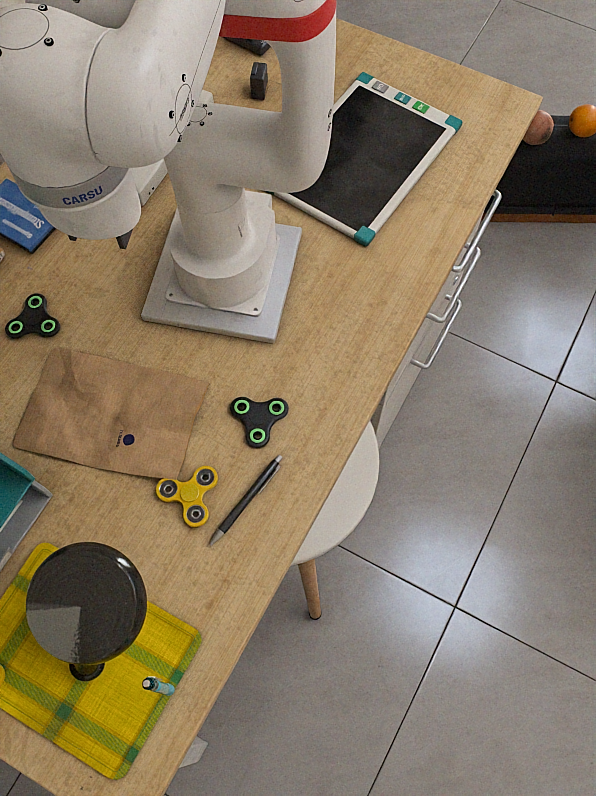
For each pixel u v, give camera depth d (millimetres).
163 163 1066
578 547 1616
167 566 866
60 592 753
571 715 1480
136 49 398
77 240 1048
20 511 888
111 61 394
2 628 835
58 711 800
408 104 1130
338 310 1001
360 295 1010
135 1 415
